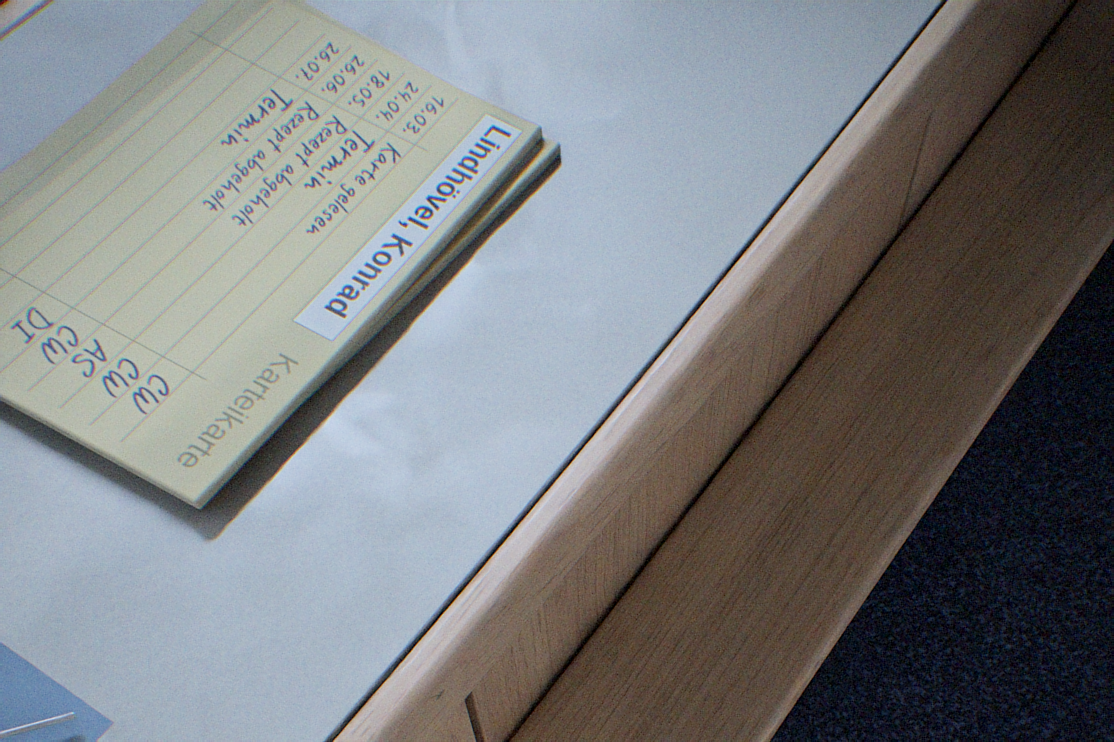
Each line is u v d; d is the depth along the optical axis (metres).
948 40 0.507
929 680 1.620
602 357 0.434
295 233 0.446
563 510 0.405
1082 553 1.711
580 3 0.518
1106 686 1.615
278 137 0.468
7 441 0.415
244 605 0.387
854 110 0.490
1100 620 1.661
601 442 0.417
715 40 0.508
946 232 0.892
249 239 0.445
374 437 0.418
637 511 0.709
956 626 1.658
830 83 0.496
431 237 0.446
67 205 0.450
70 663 0.377
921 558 1.709
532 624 0.653
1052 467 1.779
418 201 0.454
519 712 0.711
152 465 0.399
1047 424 1.815
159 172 0.458
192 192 0.454
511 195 0.465
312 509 0.404
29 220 0.446
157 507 0.404
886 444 0.807
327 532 0.400
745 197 0.469
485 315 0.443
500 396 0.426
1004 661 1.633
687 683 0.725
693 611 0.748
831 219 0.486
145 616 0.385
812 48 0.505
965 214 0.899
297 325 0.427
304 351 0.422
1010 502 1.752
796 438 0.809
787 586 0.756
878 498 0.787
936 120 0.838
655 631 0.742
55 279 0.435
